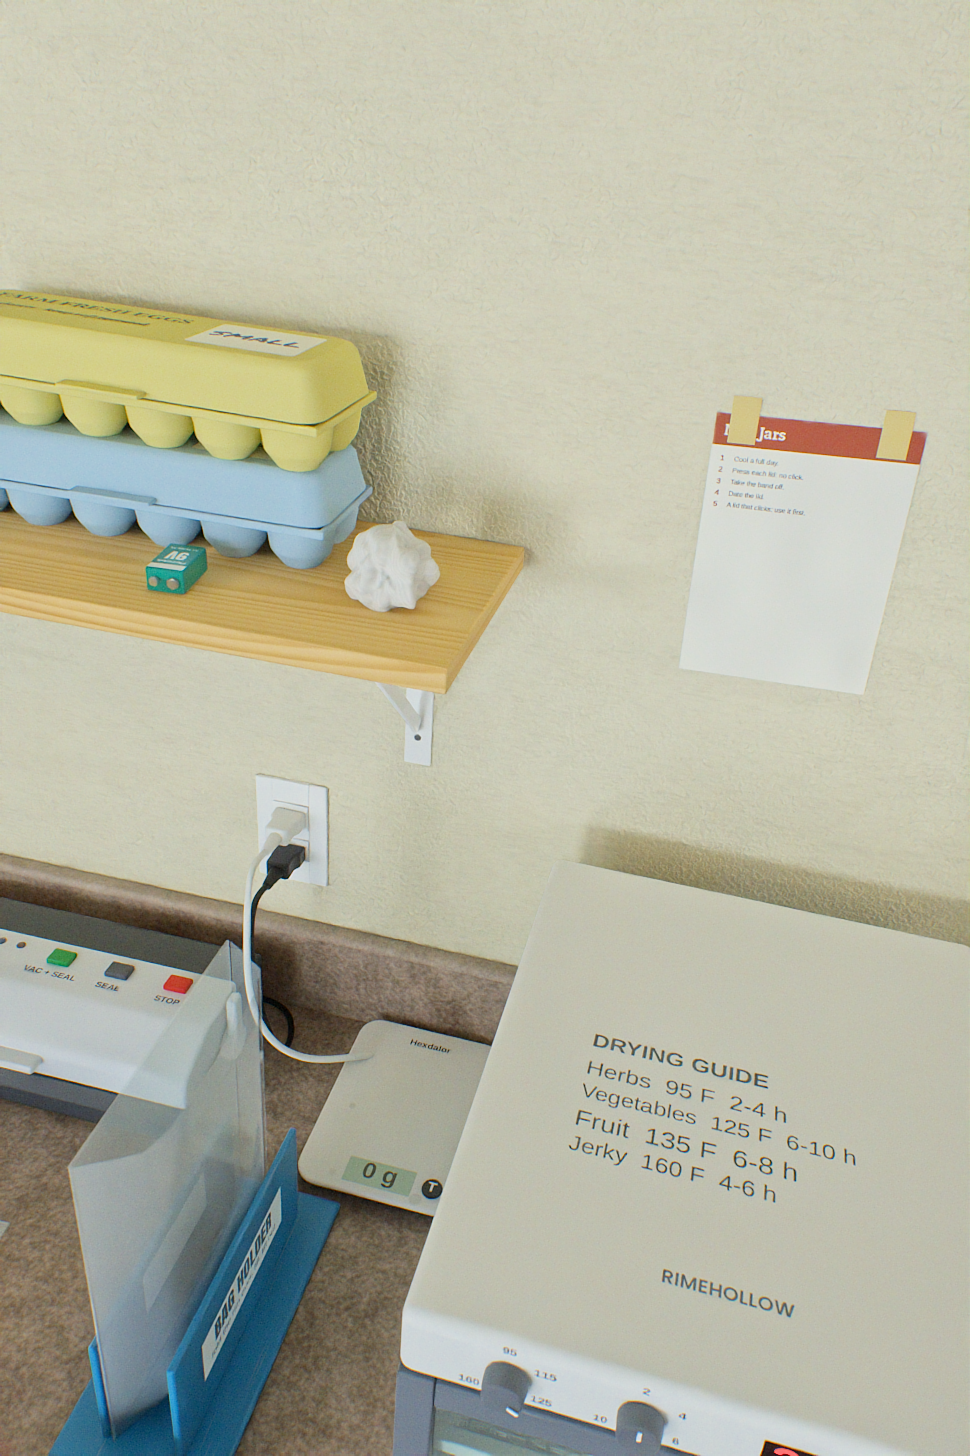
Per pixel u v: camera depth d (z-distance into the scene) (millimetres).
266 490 780
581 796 984
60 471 807
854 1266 640
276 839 1030
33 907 1141
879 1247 651
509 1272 621
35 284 880
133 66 787
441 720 981
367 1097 1051
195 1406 793
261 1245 871
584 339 799
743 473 815
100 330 767
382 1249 944
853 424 783
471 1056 1100
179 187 818
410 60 743
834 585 838
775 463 806
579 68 722
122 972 1054
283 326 848
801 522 821
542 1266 626
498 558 858
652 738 939
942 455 779
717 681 899
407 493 887
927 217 714
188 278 848
